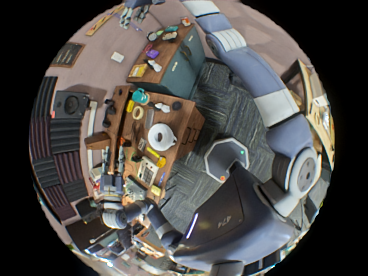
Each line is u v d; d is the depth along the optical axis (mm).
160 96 615
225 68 1019
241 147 870
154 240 2121
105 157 278
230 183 236
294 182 61
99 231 495
